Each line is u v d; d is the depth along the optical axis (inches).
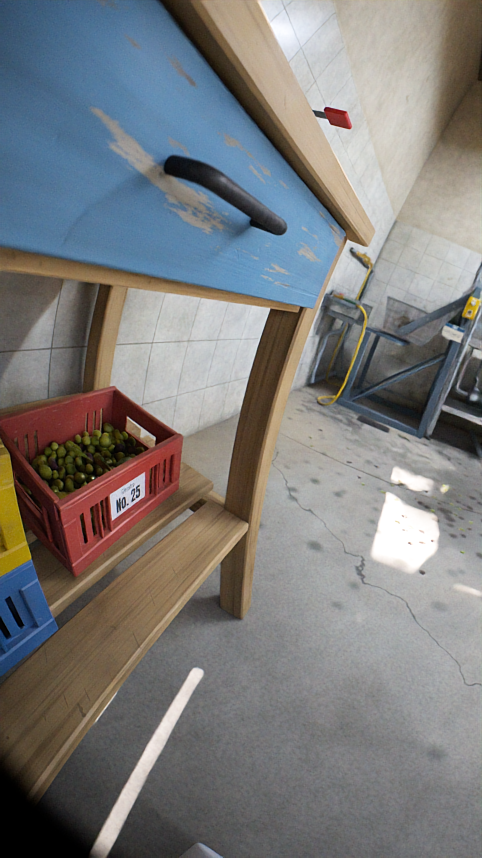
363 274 120.19
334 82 40.68
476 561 48.71
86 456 10.04
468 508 68.09
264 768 6.82
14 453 4.23
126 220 4.08
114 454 12.92
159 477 14.29
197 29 2.90
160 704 6.46
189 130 4.65
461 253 133.52
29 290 8.85
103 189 3.09
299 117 7.88
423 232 131.26
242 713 10.31
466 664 26.01
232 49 3.85
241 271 9.94
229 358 49.20
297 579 28.66
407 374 102.20
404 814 7.12
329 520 43.12
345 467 62.36
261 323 57.58
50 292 11.24
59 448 8.47
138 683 6.58
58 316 12.71
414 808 7.85
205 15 2.61
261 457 19.20
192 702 8.48
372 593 32.45
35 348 10.43
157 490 13.70
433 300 133.06
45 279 10.36
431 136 117.33
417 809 7.81
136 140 3.34
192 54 3.32
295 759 8.79
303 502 44.01
